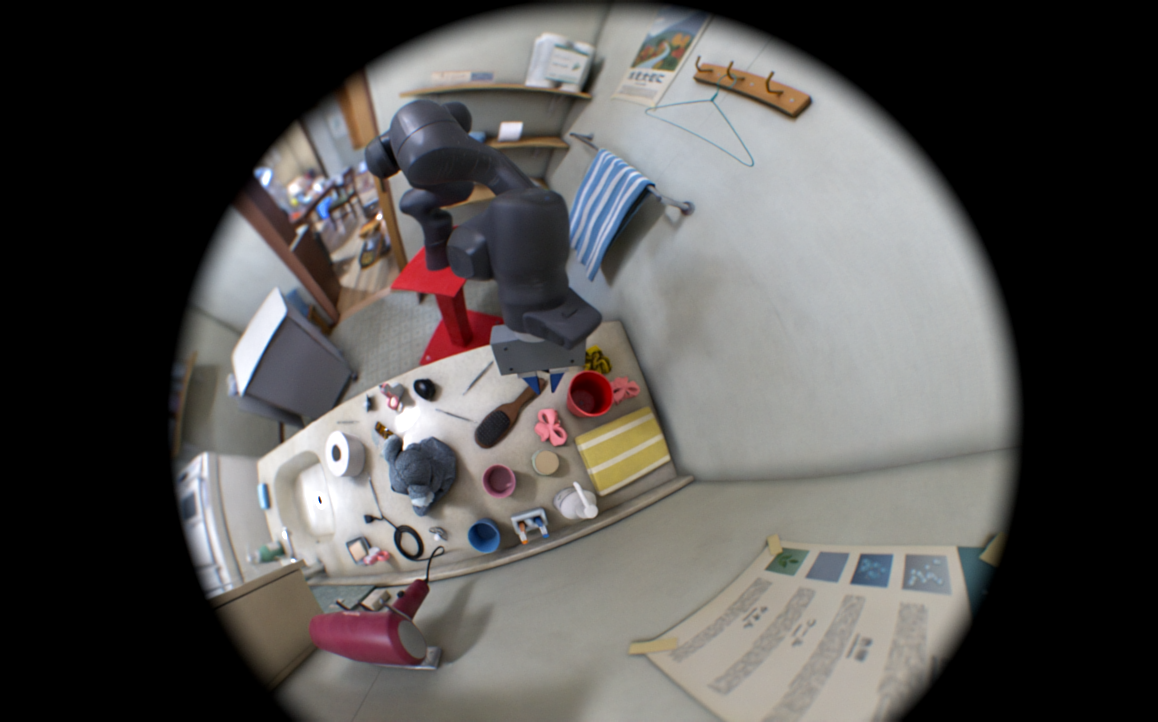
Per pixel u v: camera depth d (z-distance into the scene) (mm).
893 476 114
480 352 585
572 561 409
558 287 242
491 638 192
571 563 401
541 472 537
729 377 454
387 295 1115
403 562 409
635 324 689
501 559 453
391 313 1127
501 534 529
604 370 679
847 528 135
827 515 187
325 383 674
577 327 261
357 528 366
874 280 91
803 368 287
